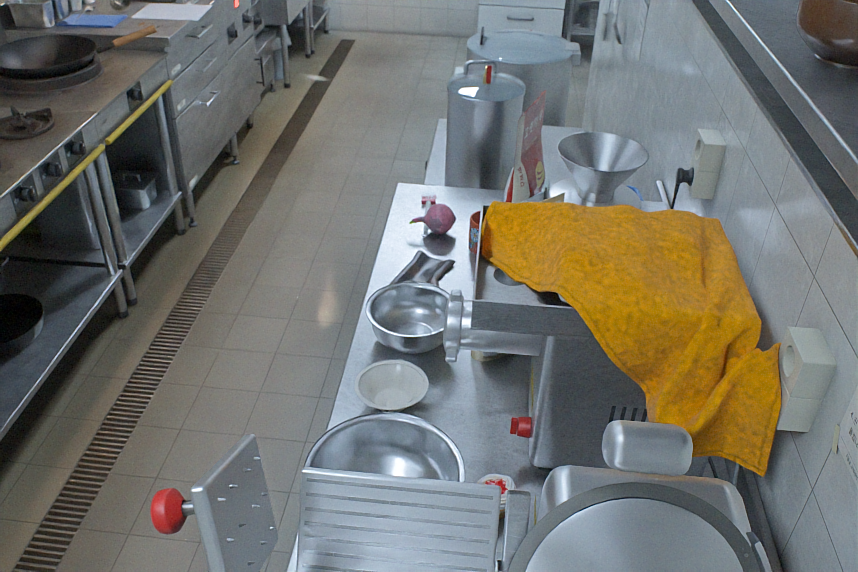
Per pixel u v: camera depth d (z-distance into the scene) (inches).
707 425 41.08
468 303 48.07
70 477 88.71
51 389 100.37
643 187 89.07
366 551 32.01
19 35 117.16
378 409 53.74
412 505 31.61
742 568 30.99
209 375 103.44
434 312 62.37
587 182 57.40
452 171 90.17
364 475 31.73
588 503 31.19
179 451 92.24
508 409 54.73
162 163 127.60
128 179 123.86
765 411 40.26
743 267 52.59
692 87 70.02
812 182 41.86
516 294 44.80
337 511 31.90
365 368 55.07
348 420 48.34
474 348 48.10
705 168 59.78
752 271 50.75
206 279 121.93
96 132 98.30
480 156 87.15
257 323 112.92
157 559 79.89
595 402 45.65
